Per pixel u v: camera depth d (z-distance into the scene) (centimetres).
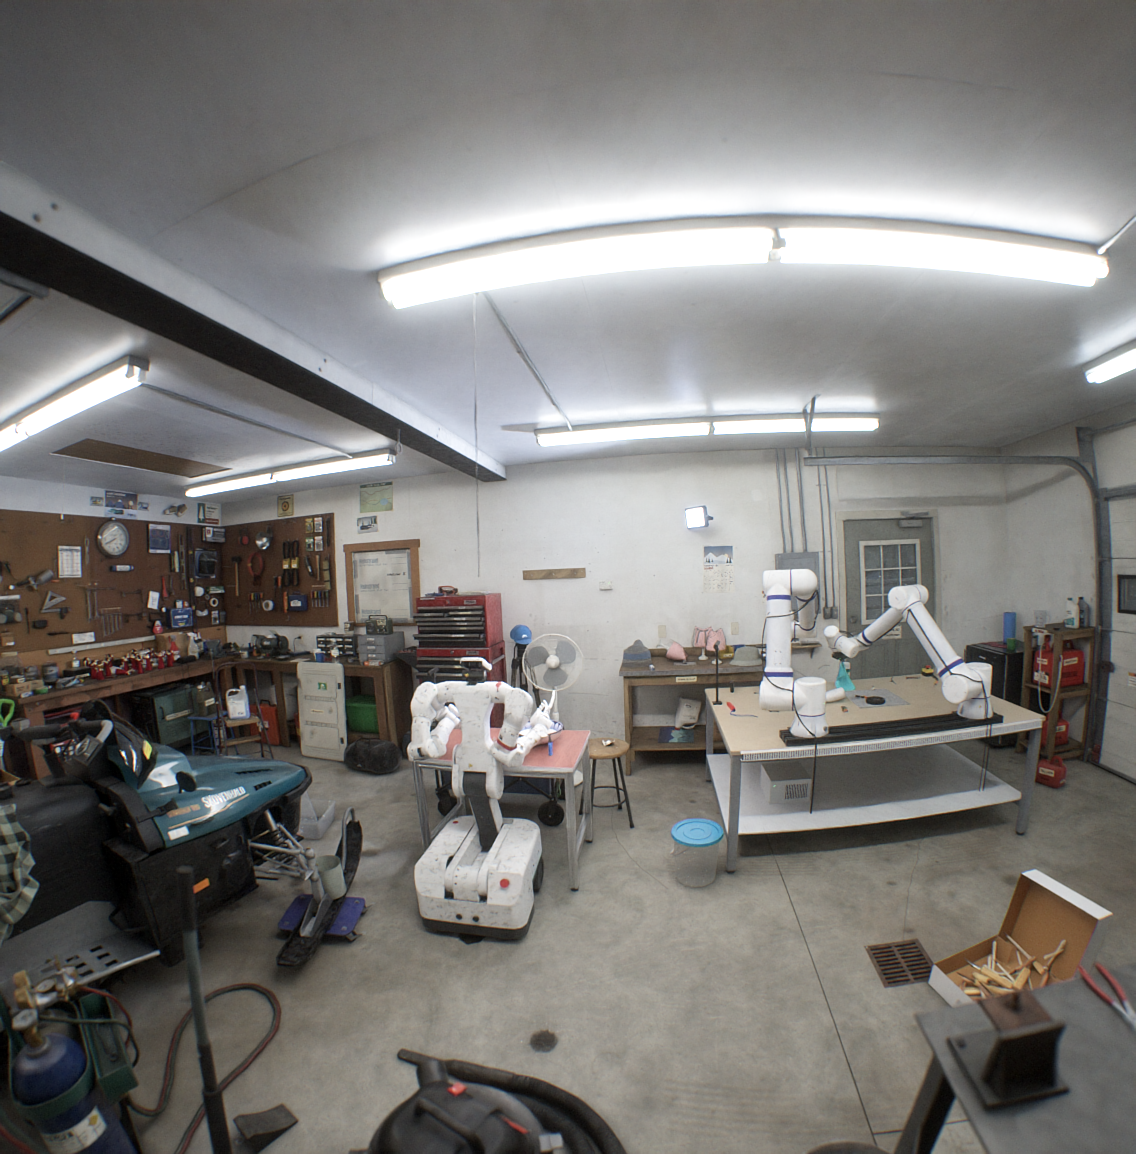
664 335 197.2
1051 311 136.7
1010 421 288.2
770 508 413.0
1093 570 262.2
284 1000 139.6
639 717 435.0
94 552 353.0
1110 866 149.3
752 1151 82.1
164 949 124.8
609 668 439.7
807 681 230.4
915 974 134.9
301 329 165.9
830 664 403.5
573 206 114.1
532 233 125.7
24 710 235.0
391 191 101.4
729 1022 133.1
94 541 353.1
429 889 192.9
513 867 197.5
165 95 57.0
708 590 423.4
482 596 412.6
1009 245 101.0
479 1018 142.6
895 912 173.1
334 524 490.6
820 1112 89.7
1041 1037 39.4
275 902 203.3
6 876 90.6
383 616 481.5
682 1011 141.9
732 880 224.8
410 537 474.0
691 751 420.5
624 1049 126.5
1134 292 109.1
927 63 56.8
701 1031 130.9
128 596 389.8
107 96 52.3
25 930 91.3
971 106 63.5
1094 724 250.6
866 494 396.4
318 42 56.1
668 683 372.9
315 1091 101.8
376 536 481.1
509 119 82.3
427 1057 121.0
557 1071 118.3
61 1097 53.3
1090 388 204.0
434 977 164.0
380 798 341.6
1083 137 60.8
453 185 102.4
